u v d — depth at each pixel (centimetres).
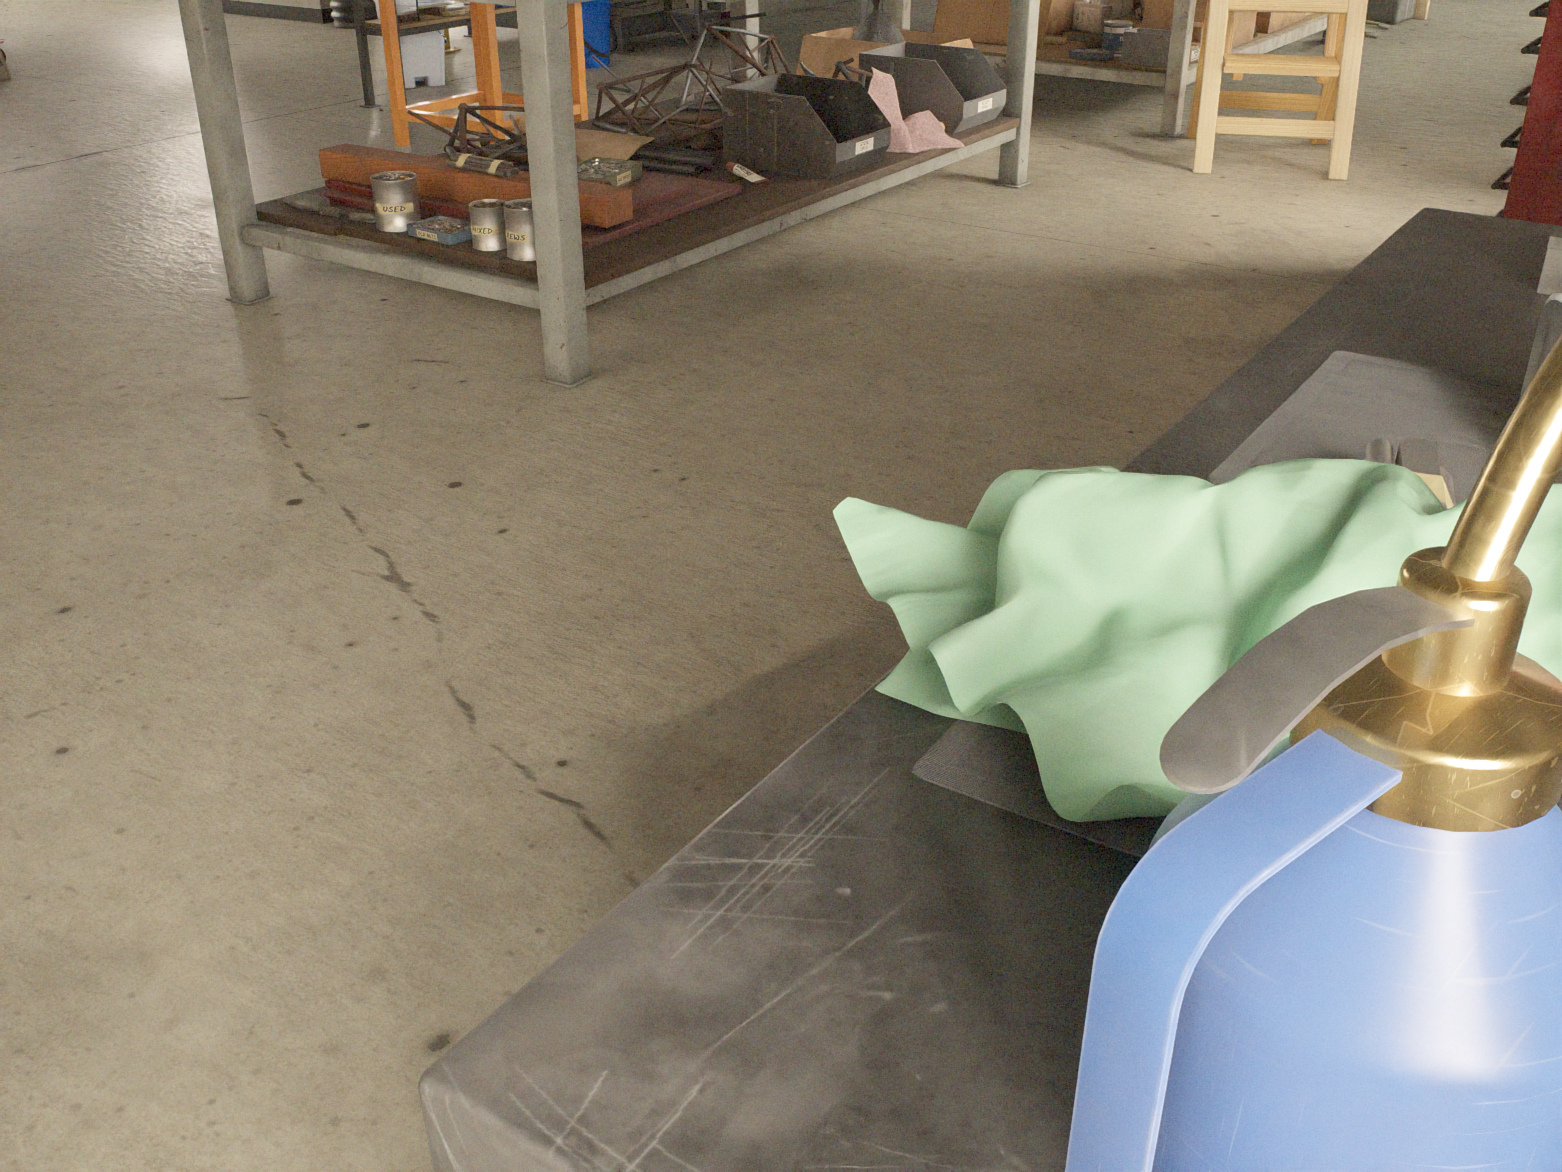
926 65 432.4
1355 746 21.3
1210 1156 23.6
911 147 413.7
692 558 242.6
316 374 318.9
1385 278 78.8
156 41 748.0
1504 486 20.8
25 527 252.9
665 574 237.7
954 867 35.7
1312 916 21.8
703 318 352.3
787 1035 30.9
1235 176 482.7
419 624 223.5
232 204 351.0
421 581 235.6
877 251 403.4
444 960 159.3
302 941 161.9
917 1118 29.0
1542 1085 21.0
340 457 279.3
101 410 300.7
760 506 260.1
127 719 200.6
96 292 371.6
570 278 302.6
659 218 346.0
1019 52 449.8
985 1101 29.3
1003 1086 29.7
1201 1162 23.8
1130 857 36.0
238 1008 152.9
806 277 381.9
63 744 195.3
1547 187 268.6
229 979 156.7
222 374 319.1
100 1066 145.9
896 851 36.3
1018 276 382.8
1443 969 21.1
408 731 198.1
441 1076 29.9
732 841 36.6
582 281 306.0
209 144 346.2
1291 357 67.8
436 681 209.2
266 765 191.2
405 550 245.2
